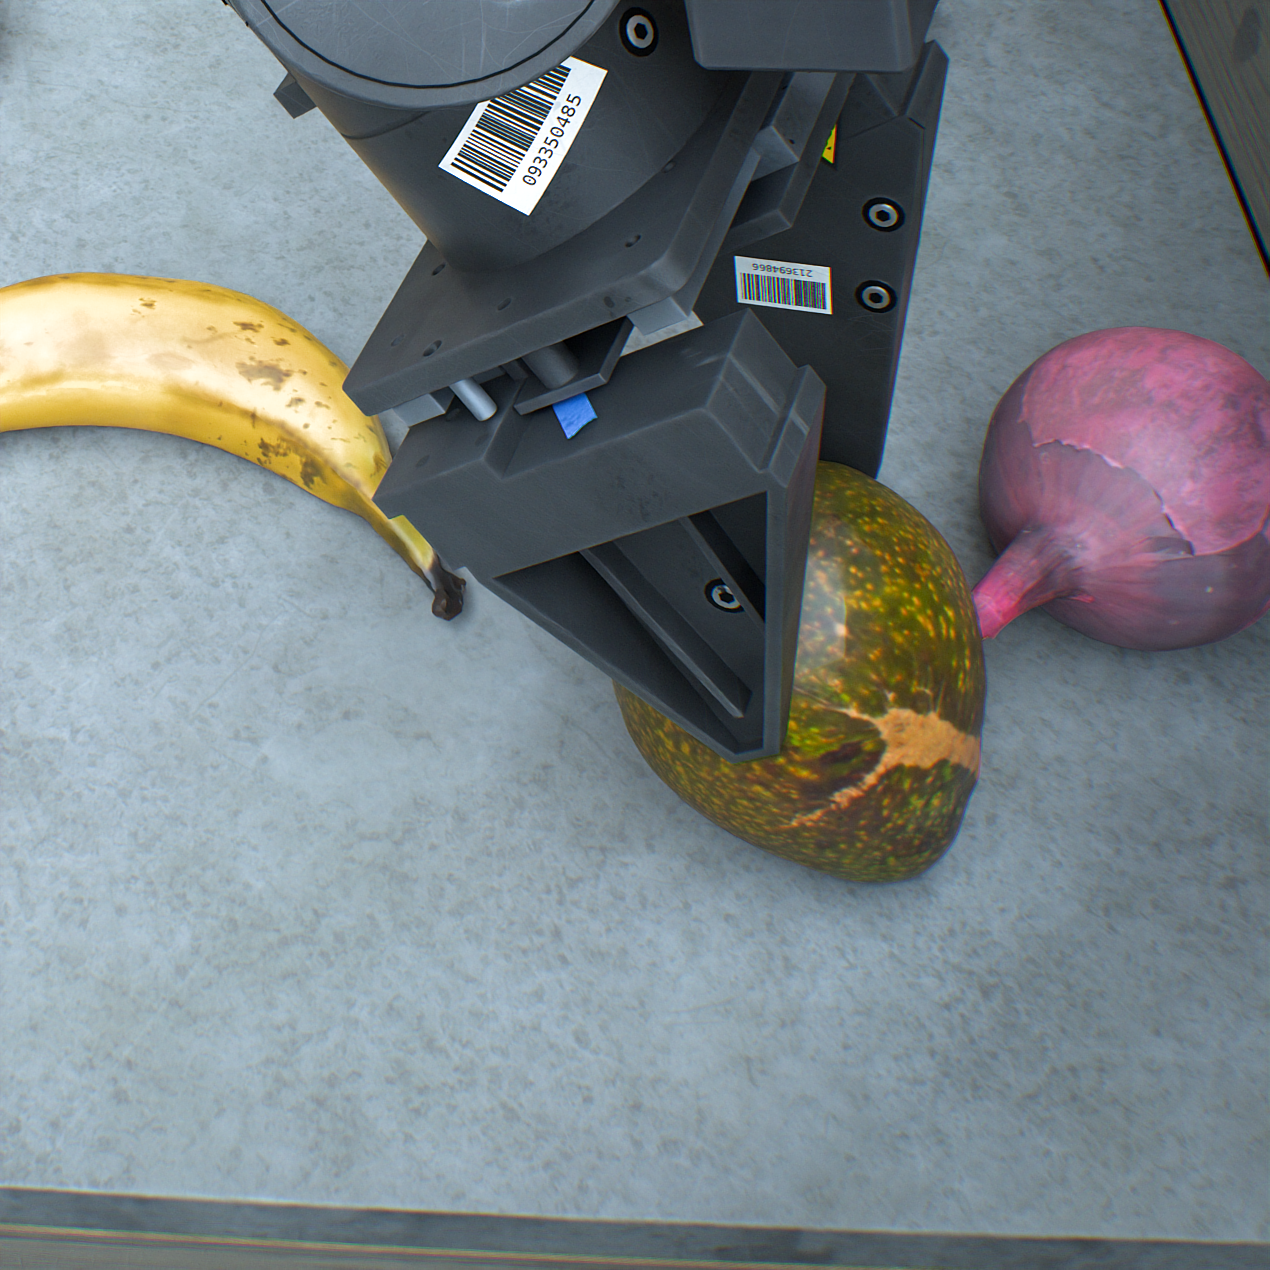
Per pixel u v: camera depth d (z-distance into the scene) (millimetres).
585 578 439
